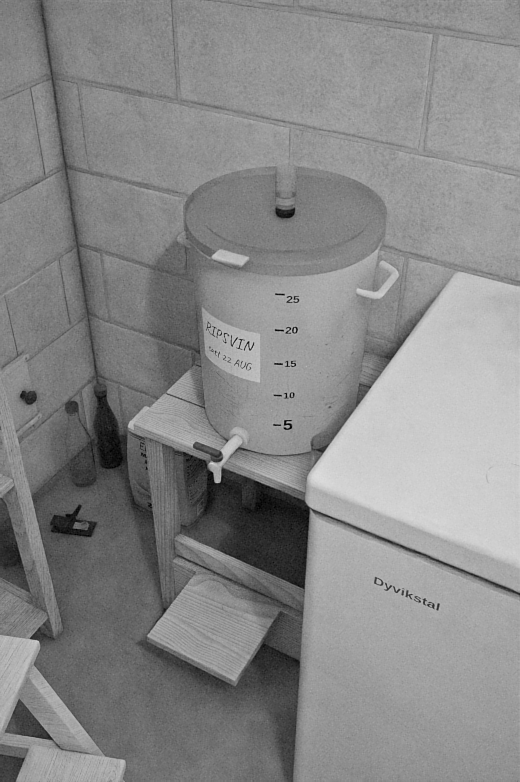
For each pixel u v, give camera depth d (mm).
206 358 1414
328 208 1336
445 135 1378
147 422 1529
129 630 1828
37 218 1825
